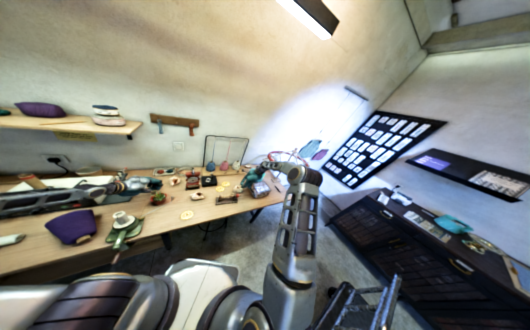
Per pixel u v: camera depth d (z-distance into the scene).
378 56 1.203
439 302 0.980
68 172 0.863
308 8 0.409
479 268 0.846
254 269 1.181
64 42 0.521
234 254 1.250
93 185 0.526
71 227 0.546
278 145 1.560
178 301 0.352
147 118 0.823
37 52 0.514
